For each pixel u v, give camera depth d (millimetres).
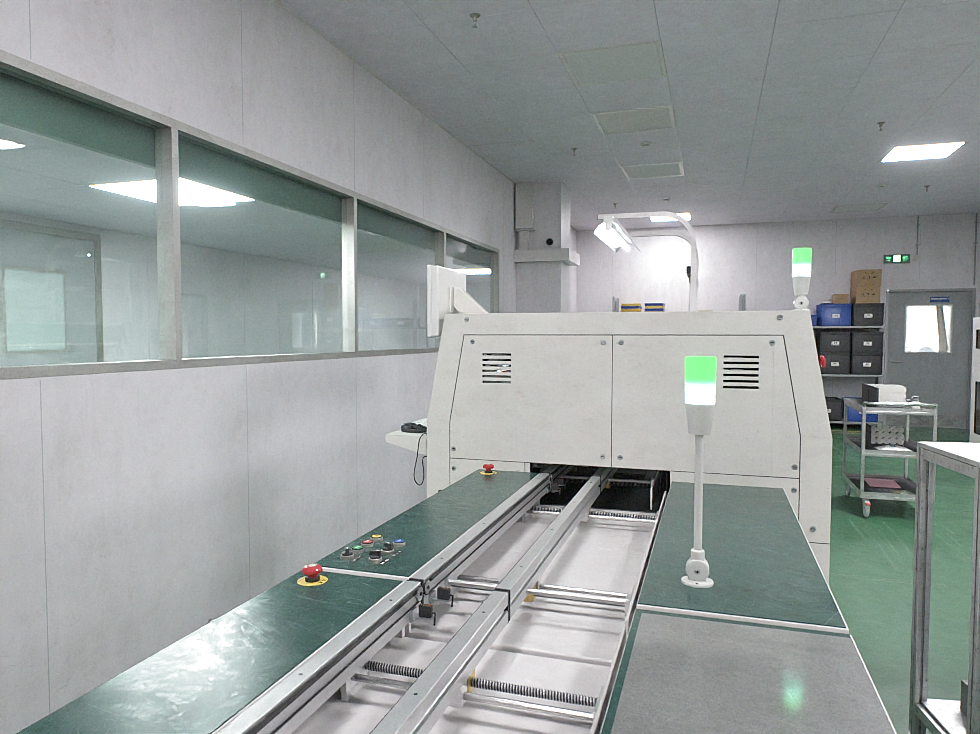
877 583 3932
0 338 4210
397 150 5218
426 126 5733
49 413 2509
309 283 7455
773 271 11118
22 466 2414
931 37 4207
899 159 7126
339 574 1442
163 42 2999
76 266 4705
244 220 4566
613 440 2435
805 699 947
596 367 2442
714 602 1293
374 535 1687
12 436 2377
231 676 1011
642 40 4252
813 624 1199
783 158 7089
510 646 1369
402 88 5084
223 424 3404
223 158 3525
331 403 4368
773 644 1116
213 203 3966
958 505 5737
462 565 1637
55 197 3803
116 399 2790
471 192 6816
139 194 3721
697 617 1224
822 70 4732
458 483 2327
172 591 3097
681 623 1197
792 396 2251
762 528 1788
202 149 3380
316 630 1169
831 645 1112
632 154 6935
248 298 6481
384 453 5087
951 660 3002
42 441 2484
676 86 5040
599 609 1551
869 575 4063
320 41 4184
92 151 2839
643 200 9305
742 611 1251
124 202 3945
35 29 2435
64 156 2928
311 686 1021
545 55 4483
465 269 7963
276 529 3833
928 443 2342
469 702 1158
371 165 4828
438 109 5559
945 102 5382
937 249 10408
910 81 4936
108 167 3121
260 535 3698
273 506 3804
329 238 5415
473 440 2595
